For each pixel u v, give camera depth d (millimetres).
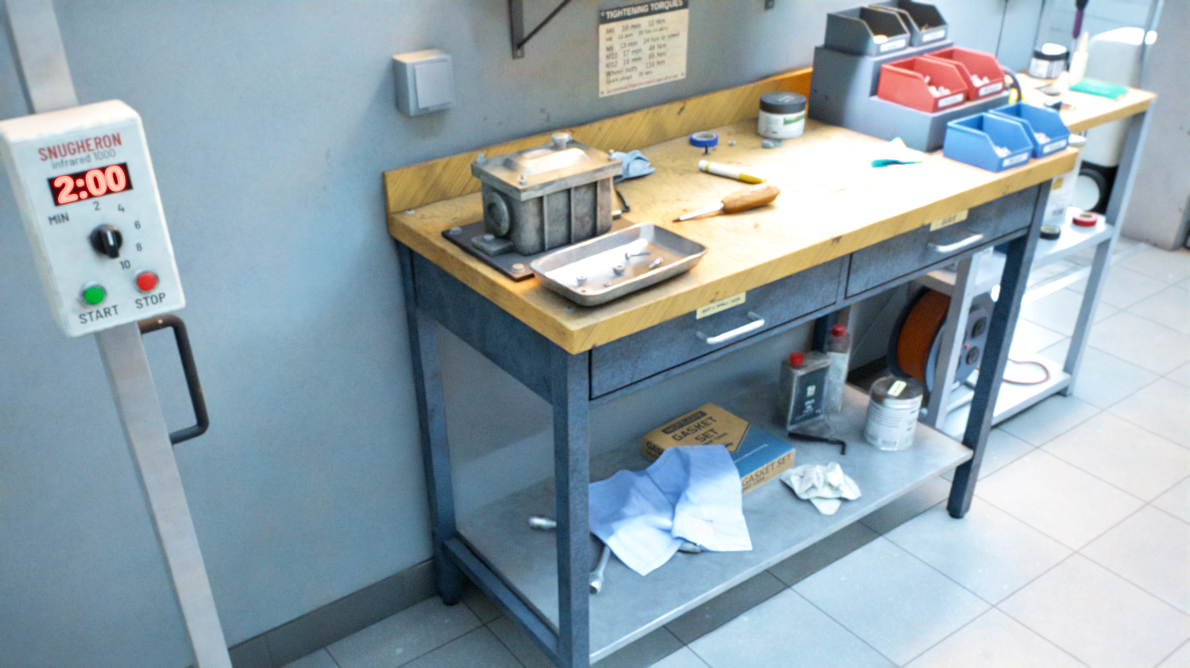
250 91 1579
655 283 1539
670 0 1955
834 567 2349
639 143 2029
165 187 1569
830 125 2132
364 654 2148
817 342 2649
